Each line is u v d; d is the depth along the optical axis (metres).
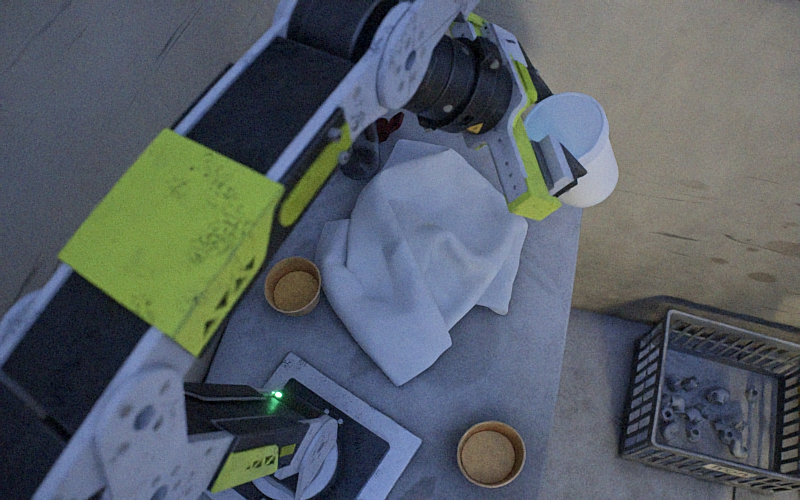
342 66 0.256
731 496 1.138
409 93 0.299
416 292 0.667
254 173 0.226
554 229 0.755
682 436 1.202
